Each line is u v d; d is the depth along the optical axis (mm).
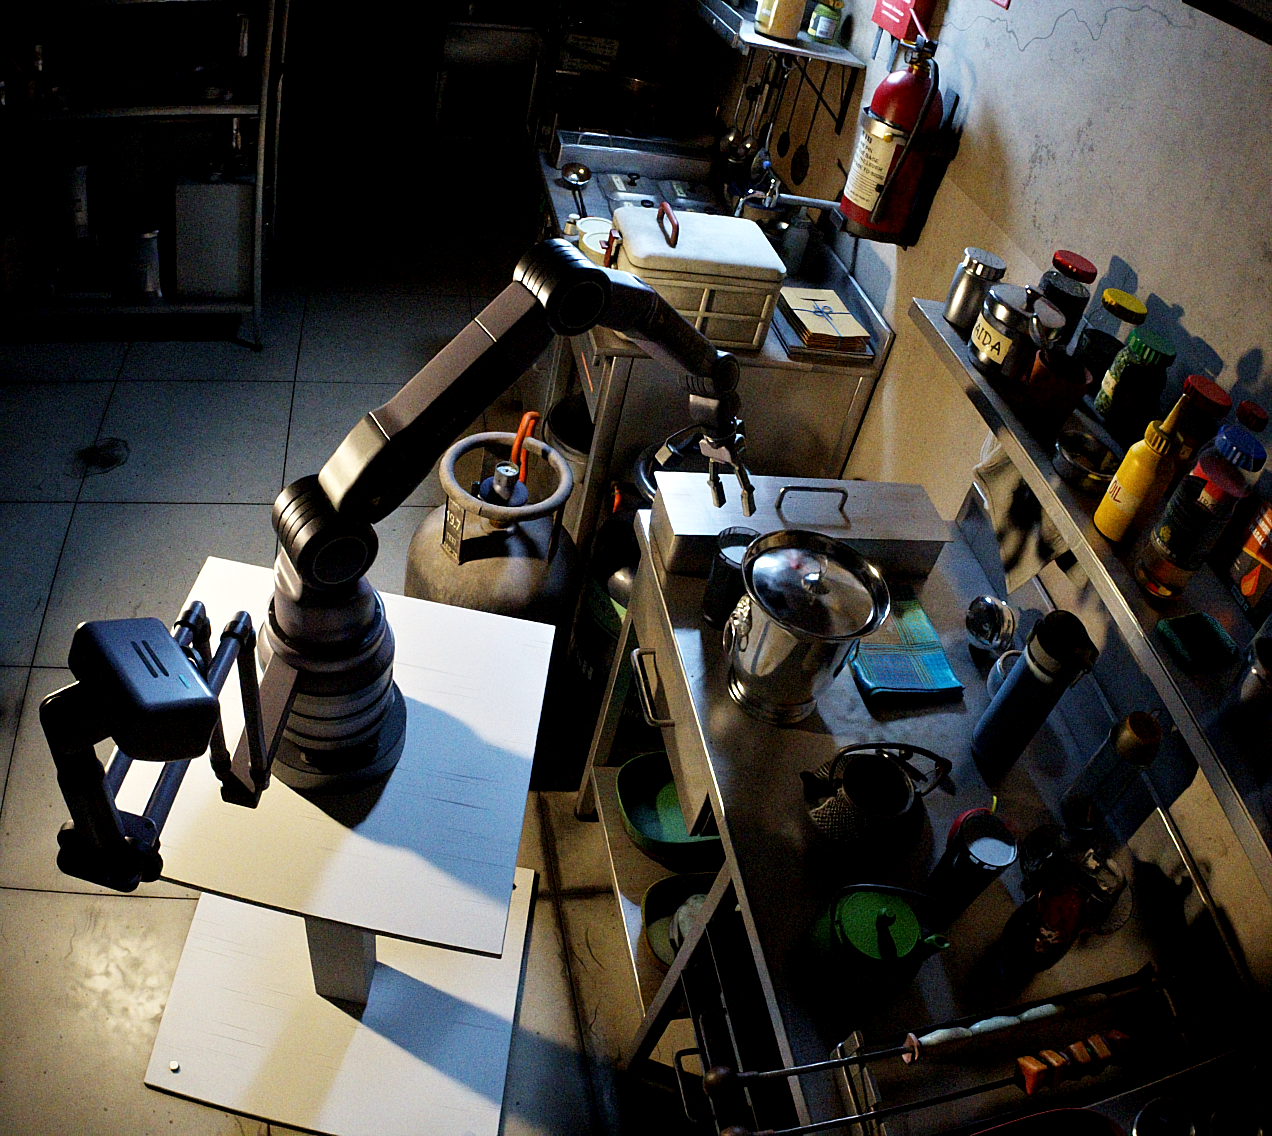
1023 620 1655
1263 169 1104
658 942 1810
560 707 2440
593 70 3534
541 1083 1756
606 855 1961
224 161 3011
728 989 1316
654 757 2014
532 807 2218
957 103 1825
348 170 4462
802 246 2376
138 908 1820
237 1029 1683
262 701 1095
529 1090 1741
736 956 1356
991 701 1536
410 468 1058
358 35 6229
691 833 1448
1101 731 1446
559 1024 1855
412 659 1440
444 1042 1766
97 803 575
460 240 4093
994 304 1292
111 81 2698
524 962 1940
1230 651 993
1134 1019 1142
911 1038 1027
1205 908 1192
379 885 1173
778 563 1359
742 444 1343
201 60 2954
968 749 1453
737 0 2376
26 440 2732
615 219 2031
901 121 1805
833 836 1246
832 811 1254
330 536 1041
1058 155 1540
